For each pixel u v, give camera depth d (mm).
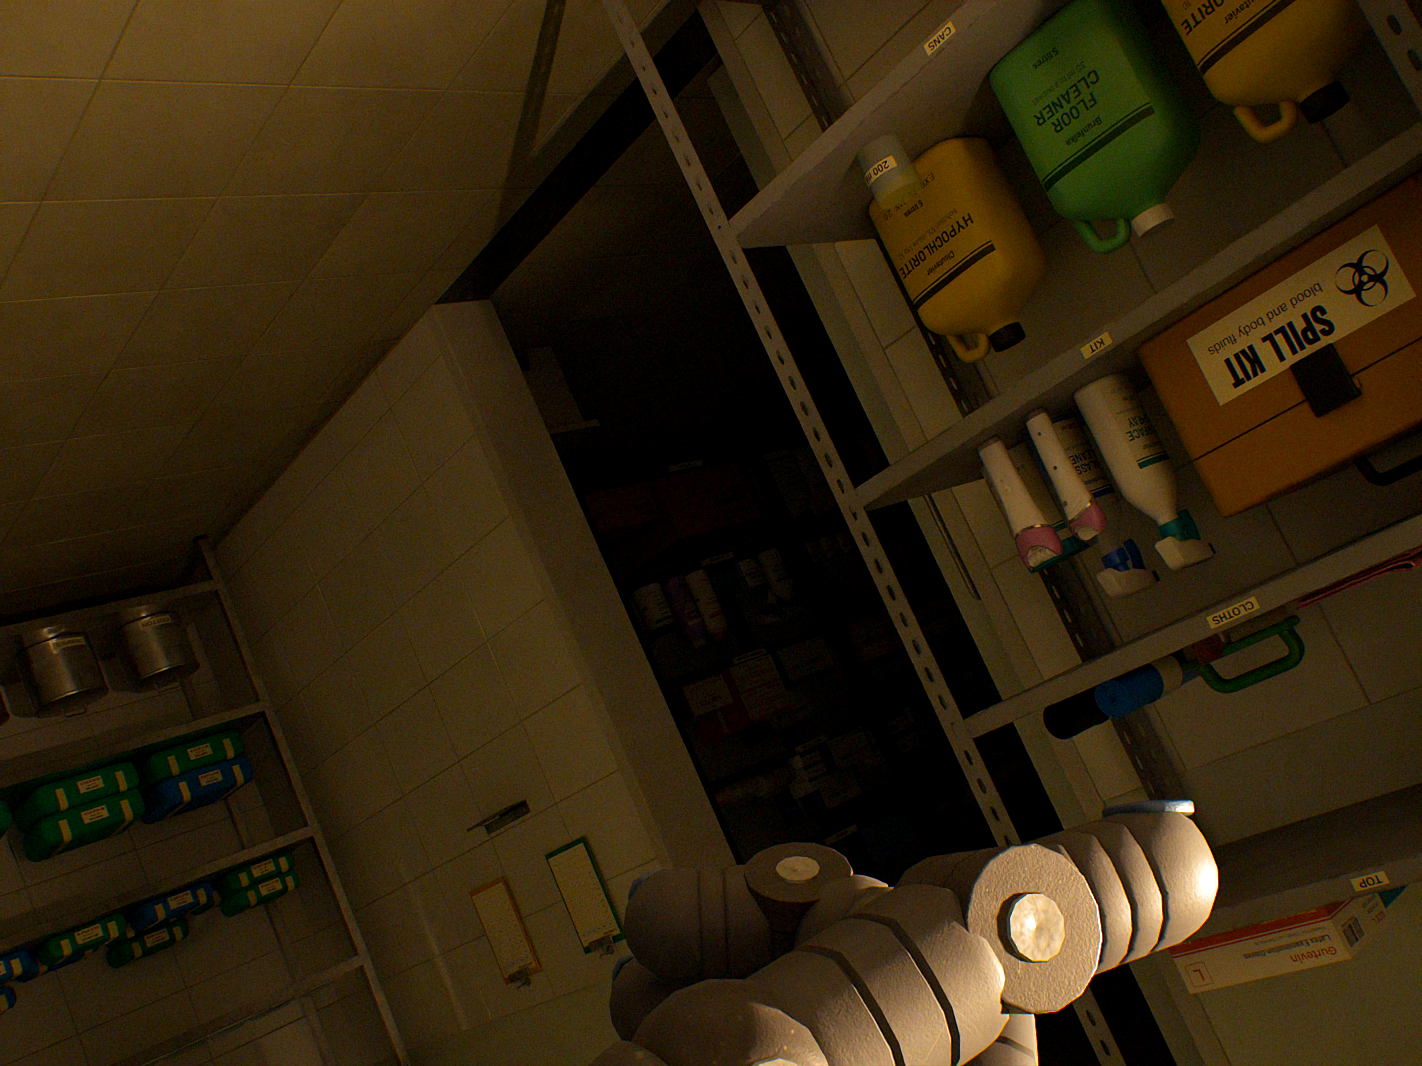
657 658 5470
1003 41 1832
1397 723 1958
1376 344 1550
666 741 3181
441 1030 3853
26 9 1871
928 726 5774
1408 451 1877
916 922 208
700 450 5649
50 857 3745
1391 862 1581
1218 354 1673
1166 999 2484
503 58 2459
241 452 3617
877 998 200
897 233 2125
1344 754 2017
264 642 4133
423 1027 3916
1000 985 208
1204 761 2161
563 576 3192
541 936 3447
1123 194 1814
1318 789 2052
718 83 2795
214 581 4031
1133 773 2249
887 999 201
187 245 2588
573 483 4934
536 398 3747
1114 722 2208
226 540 4176
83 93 2074
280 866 3902
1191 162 2004
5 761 3938
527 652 3276
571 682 3185
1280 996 2153
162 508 3742
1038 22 1824
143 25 1995
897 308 2393
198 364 3050
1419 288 1510
